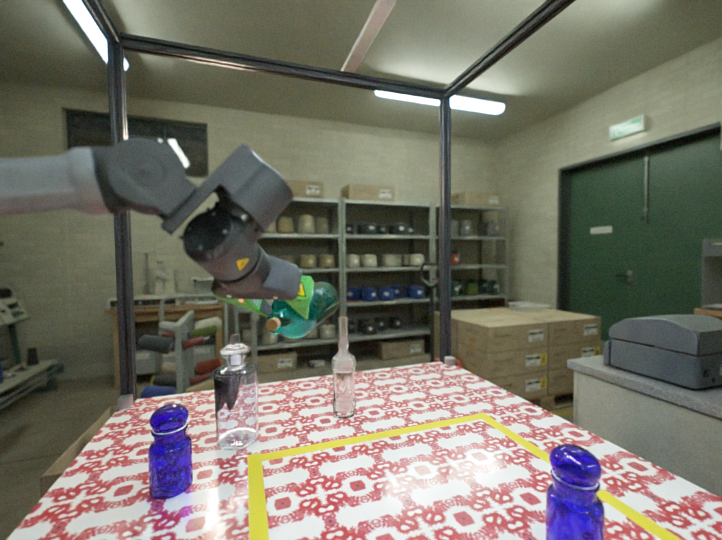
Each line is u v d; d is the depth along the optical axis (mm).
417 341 4488
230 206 347
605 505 520
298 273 430
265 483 579
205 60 953
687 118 3147
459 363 2916
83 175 272
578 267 4367
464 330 2903
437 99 1194
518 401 895
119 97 875
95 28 2548
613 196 3937
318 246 4594
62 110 3667
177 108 3996
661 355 1022
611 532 469
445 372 1127
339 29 2755
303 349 4574
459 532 471
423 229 5104
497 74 3460
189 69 3310
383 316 4939
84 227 3742
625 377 1067
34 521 501
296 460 644
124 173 279
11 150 3520
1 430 2639
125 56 3092
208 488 568
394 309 4993
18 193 256
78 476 605
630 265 3782
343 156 4666
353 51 964
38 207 275
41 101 3586
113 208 298
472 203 4686
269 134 4341
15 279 3565
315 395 949
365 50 958
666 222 3454
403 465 624
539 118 4573
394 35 2837
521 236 5041
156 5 2479
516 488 560
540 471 603
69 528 487
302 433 743
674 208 3388
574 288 4426
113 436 740
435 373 1118
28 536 474
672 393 948
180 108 4006
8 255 3540
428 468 615
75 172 270
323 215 4602
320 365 4114
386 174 4881
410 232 4643
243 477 595
